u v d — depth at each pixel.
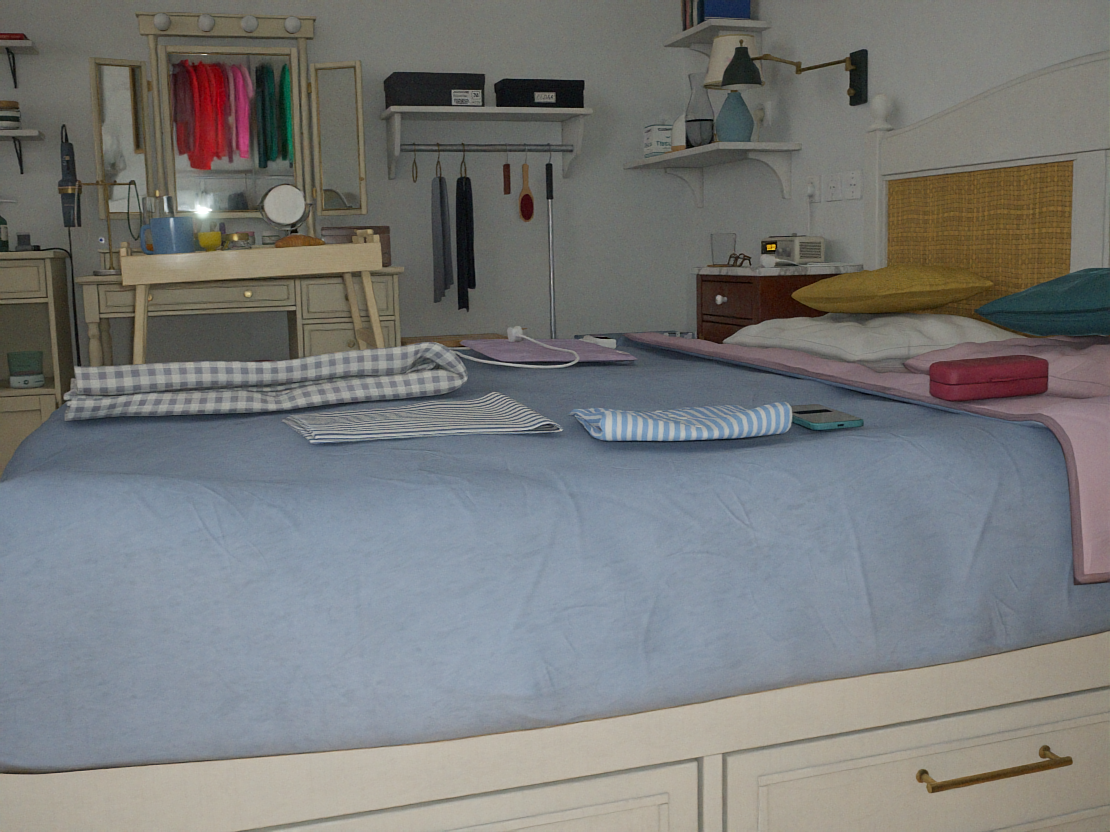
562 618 1.137
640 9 4.312
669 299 4.496
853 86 3.235
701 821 1.284
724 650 1.176
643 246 4.436
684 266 4.497
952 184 2.773
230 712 1.060
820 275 3.153
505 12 4.162
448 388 1.871
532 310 4.335
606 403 1.764
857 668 1.231
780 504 1.240
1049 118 2.415
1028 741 1.403
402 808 1.174
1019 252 2.559
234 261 2.214
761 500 1.238
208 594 1.055
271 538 1.089
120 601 1.041
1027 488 1.328
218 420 1.772
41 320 3.799
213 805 1.106
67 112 3.769
